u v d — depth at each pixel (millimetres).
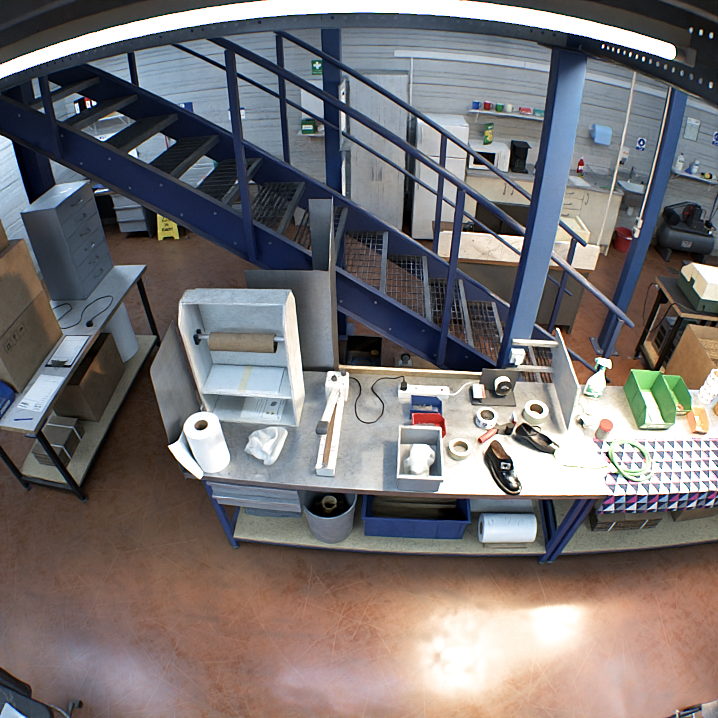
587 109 4776
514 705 2043
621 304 3776
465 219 5432
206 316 2226
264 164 3104
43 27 838
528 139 5167
